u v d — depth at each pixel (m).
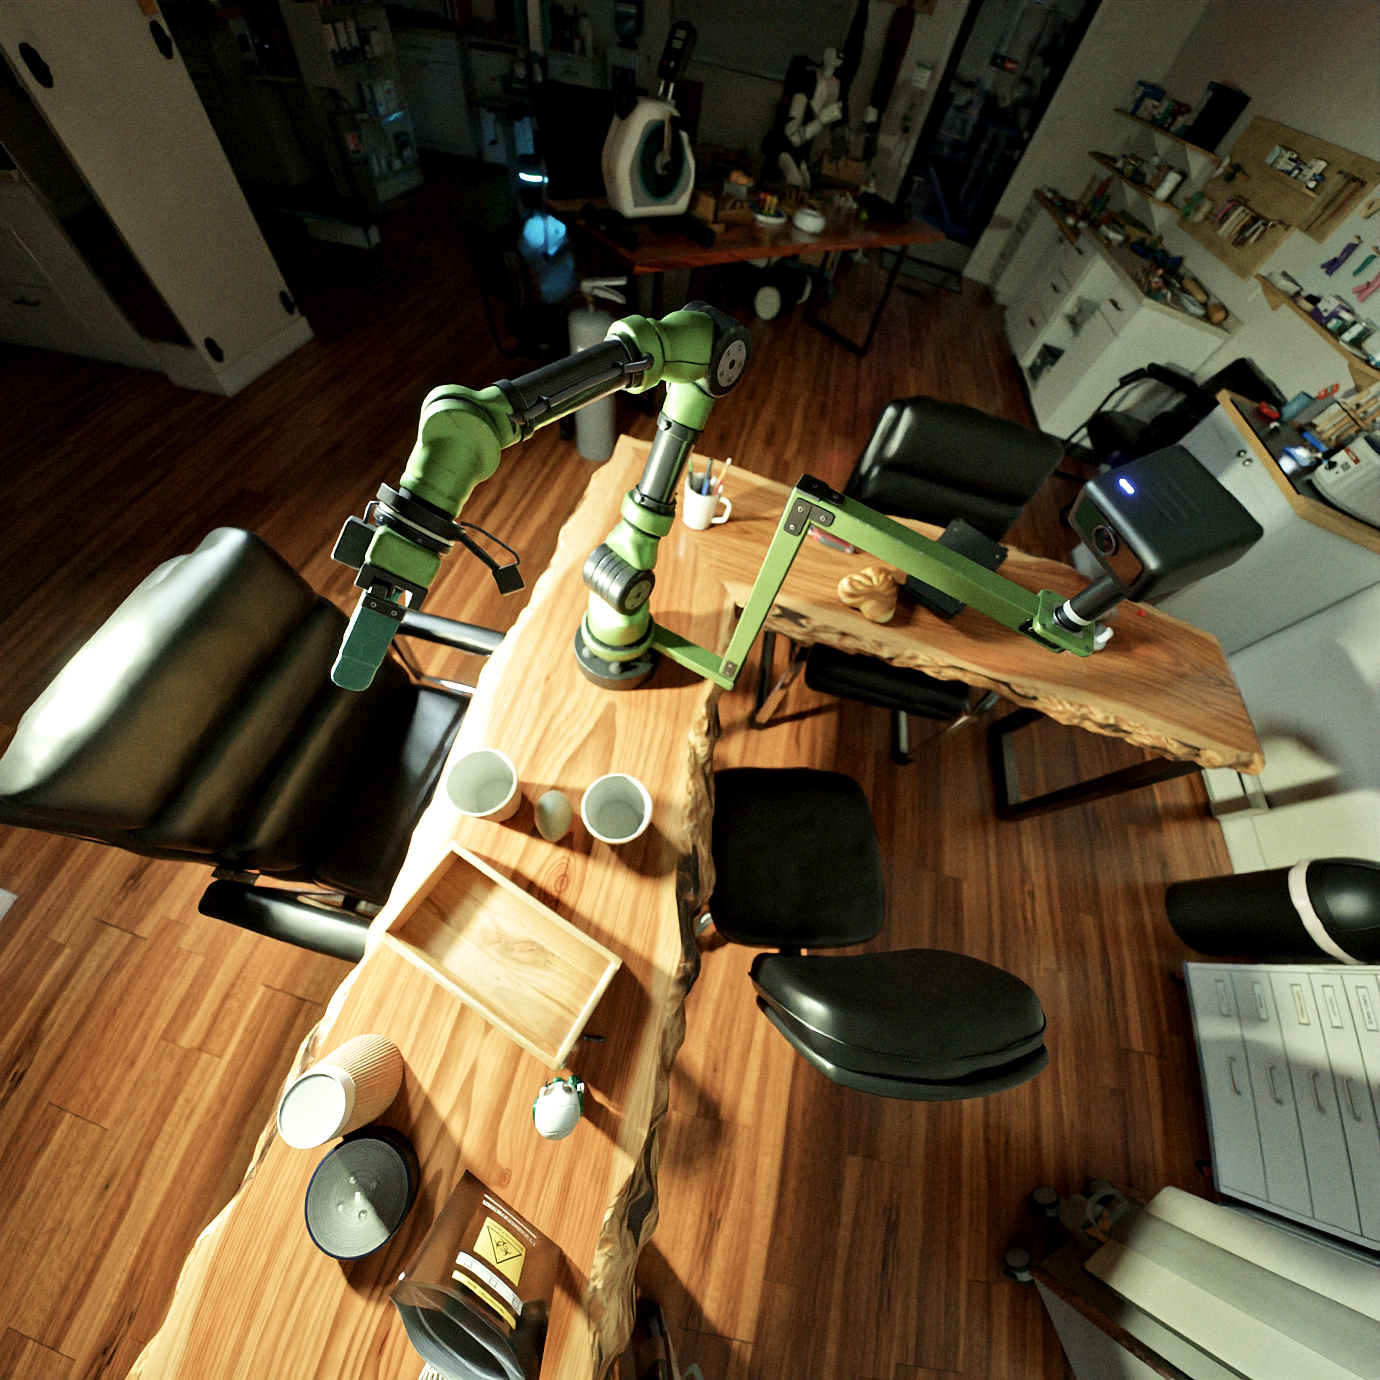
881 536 0.431
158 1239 0.901
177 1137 0.990
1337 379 1.674
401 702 1.050
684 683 0.862
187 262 1.808
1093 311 2.764
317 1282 0.451
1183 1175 1.207
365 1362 0.427
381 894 0.888
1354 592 1.504
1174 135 2.560
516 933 0.630
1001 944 1.459
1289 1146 1.023
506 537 1.969
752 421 2.624
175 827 0.617
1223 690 1.065
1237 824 1.730
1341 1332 0.561
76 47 1.215
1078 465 2.964
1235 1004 1.252
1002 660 0.999
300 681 0.773
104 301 1.826
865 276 4.032
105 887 1.196
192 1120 1.009
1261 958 1.527
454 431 0.332
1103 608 0.370
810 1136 1.167
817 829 1.088
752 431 2.577
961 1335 1.004
